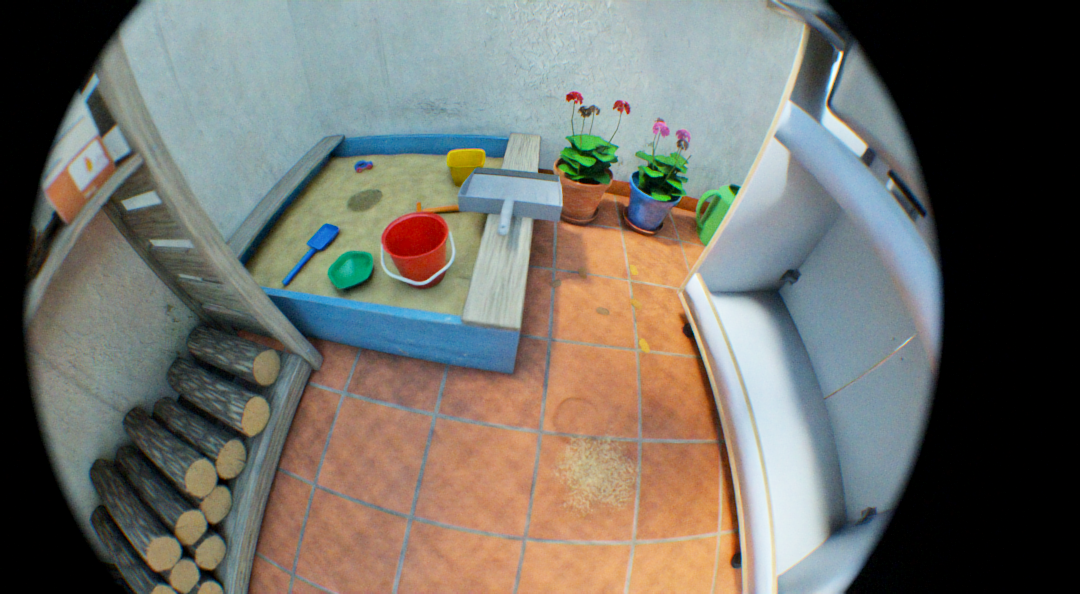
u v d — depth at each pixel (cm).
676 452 60.3
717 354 57.8
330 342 79.7
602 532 52.0
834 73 18.8
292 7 62.7
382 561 49.3
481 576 48.0
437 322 59.6
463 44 77.4
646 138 92.0
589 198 93.3
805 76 22.5
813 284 57.3
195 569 28.7
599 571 46.9
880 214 16.1
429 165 107.0
